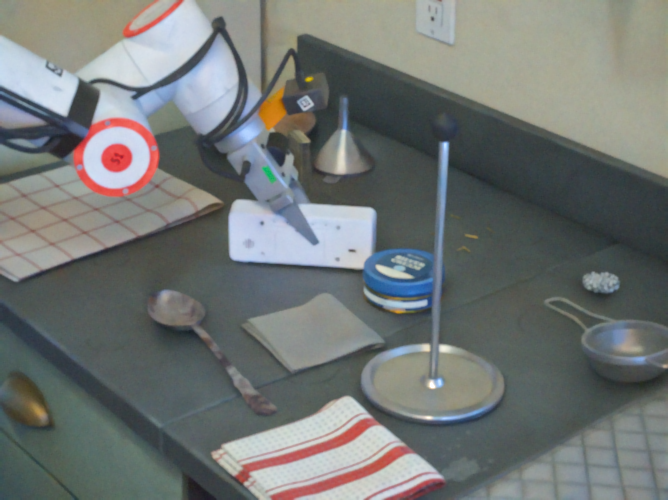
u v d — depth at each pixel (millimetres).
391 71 1916
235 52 1482
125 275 1586
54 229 1674
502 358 1436
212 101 1488
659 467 1261
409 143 1917
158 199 1750
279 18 2105
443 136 1263
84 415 1496
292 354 1427
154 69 1465
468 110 1809
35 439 1618
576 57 1674
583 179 1687
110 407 1394
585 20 1648
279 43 2122
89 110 1364
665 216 1605
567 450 1282
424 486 1228
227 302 1534
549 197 1740
